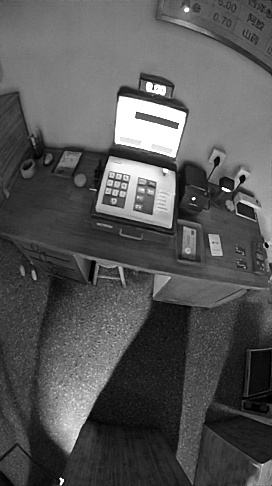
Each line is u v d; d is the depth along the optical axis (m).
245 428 0.920
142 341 1.454
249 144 0.806
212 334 1.569
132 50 0.542
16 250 1.544
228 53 0.475
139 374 1.327
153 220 0.738
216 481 0.647
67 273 1.258
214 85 0.612
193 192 0.855
